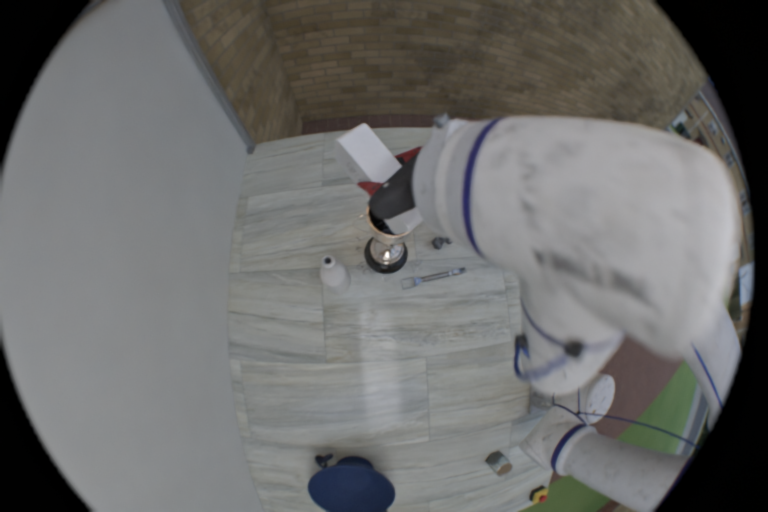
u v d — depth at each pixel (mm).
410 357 704
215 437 477
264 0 766
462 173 114
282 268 786
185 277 534
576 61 1043
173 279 482
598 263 59
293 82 1576
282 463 587
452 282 768
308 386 678
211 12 414
